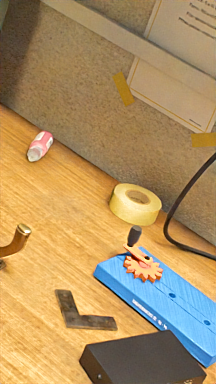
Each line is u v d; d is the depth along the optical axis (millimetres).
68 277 918
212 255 1054
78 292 900
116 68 1124
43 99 1216
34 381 757
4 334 800
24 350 790
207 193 1086
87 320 855
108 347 793
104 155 1174
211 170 1074
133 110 1124
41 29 1186
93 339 838
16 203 1019
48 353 797
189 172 1095
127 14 1092
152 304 892
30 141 1179
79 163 1170
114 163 1166
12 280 880
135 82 1106
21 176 1082
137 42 1075
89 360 782
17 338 801
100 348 788
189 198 1105
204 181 1084
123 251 1004
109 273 917
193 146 1077
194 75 1036
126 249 1010
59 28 1166
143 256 933
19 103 1247
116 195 1072
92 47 1140
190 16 1031
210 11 1013
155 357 804
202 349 852
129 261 935
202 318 900
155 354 808
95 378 775
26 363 775
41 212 1020
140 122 1122
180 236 1083
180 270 1009
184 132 1084
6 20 1222
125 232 1045
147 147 1125
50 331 827
